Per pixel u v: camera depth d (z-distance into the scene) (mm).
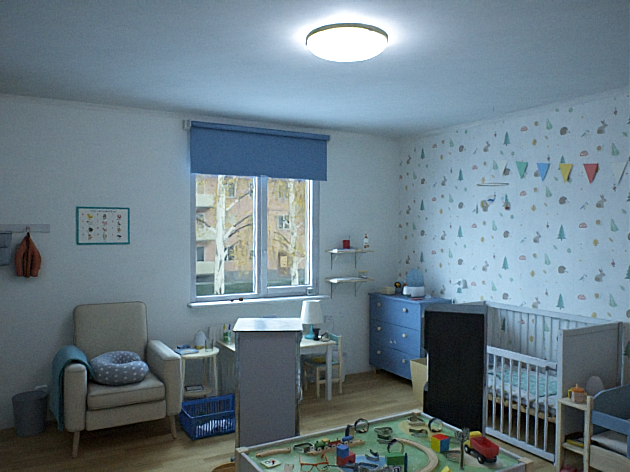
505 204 4057
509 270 4430
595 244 3766
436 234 5196
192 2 2255
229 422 4041
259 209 4876
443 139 5100
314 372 5210
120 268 4271
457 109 4261
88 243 4133
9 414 3894
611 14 2347
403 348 4974
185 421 3826
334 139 5267
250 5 2286
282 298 4903
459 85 3547
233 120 4695
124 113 4259
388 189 5620
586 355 3394
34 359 3971
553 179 4059
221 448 3570
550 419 3374
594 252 3773
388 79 3416
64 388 3388
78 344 3910
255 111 4374
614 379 3563
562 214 3994
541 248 4157
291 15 2393
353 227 5405
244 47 2821
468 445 2425
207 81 3480
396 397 4675
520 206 4328
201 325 4622
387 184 5611
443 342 2962
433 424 2796
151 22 2476
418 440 2583
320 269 5219
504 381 3841
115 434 3795
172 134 4458
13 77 3382
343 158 5325
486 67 3146
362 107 4213
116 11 2348
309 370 5181
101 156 4179
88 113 4124
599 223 3739
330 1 2242
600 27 2501
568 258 3953
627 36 2612
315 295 5134
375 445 2522
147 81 3482
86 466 3278
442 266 5126
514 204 4380
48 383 4022
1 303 3854
